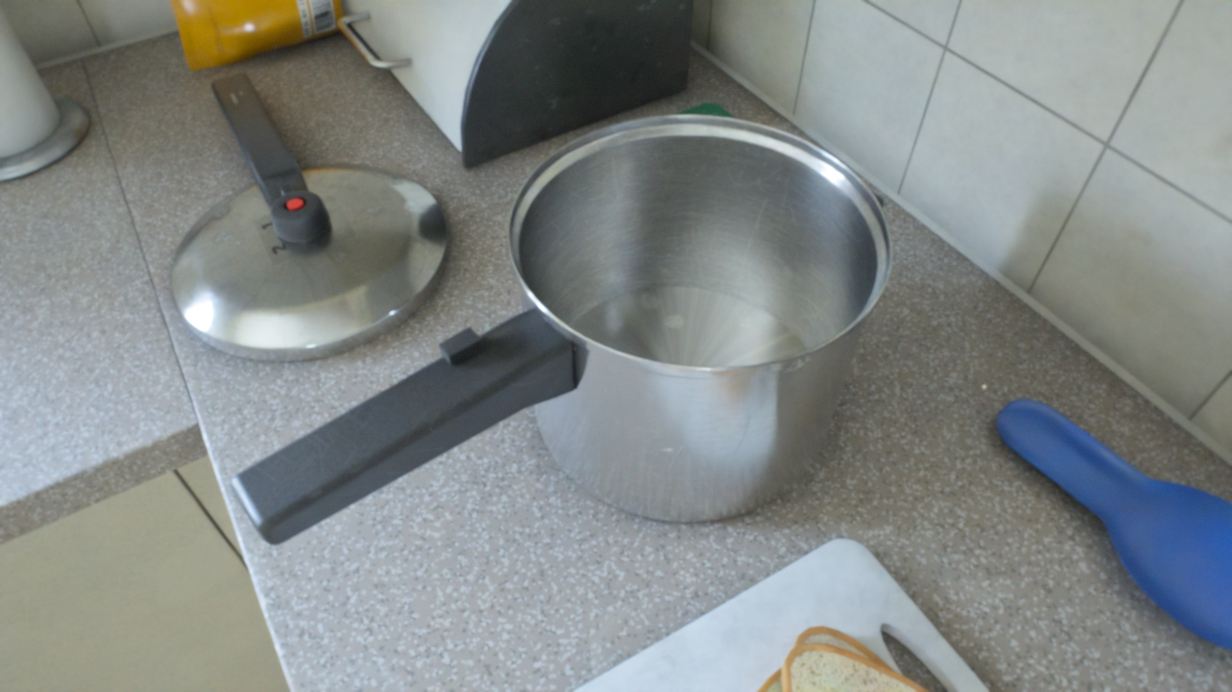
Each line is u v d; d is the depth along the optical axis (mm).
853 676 436
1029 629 487
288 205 654
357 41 832
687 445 465
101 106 864
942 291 673
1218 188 500
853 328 427
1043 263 639
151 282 687
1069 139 576
